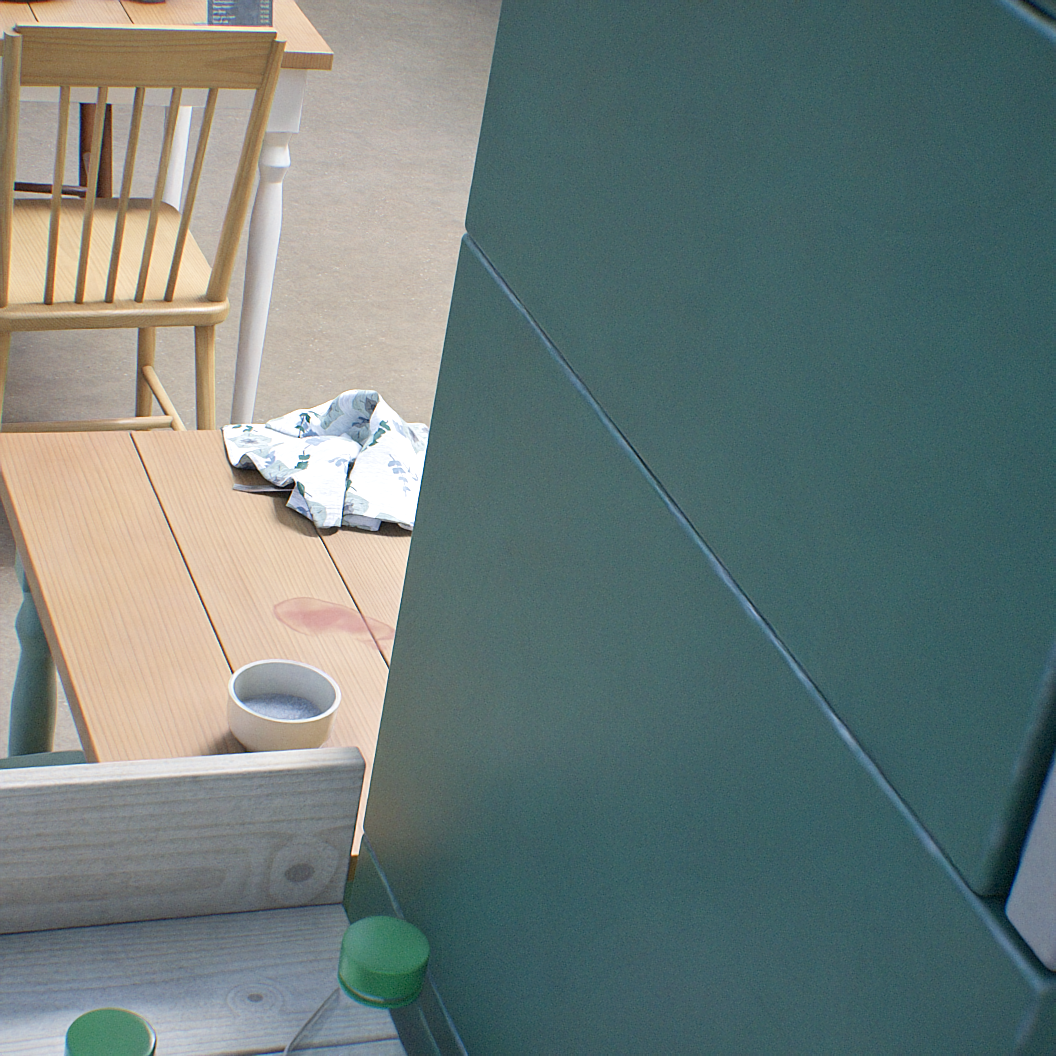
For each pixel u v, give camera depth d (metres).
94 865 1.558
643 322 1.251
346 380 4.284
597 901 1.330
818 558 1.084
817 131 1.073
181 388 4.152
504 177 1.426
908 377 1.007
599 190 1.298
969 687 0.971
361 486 2.350
